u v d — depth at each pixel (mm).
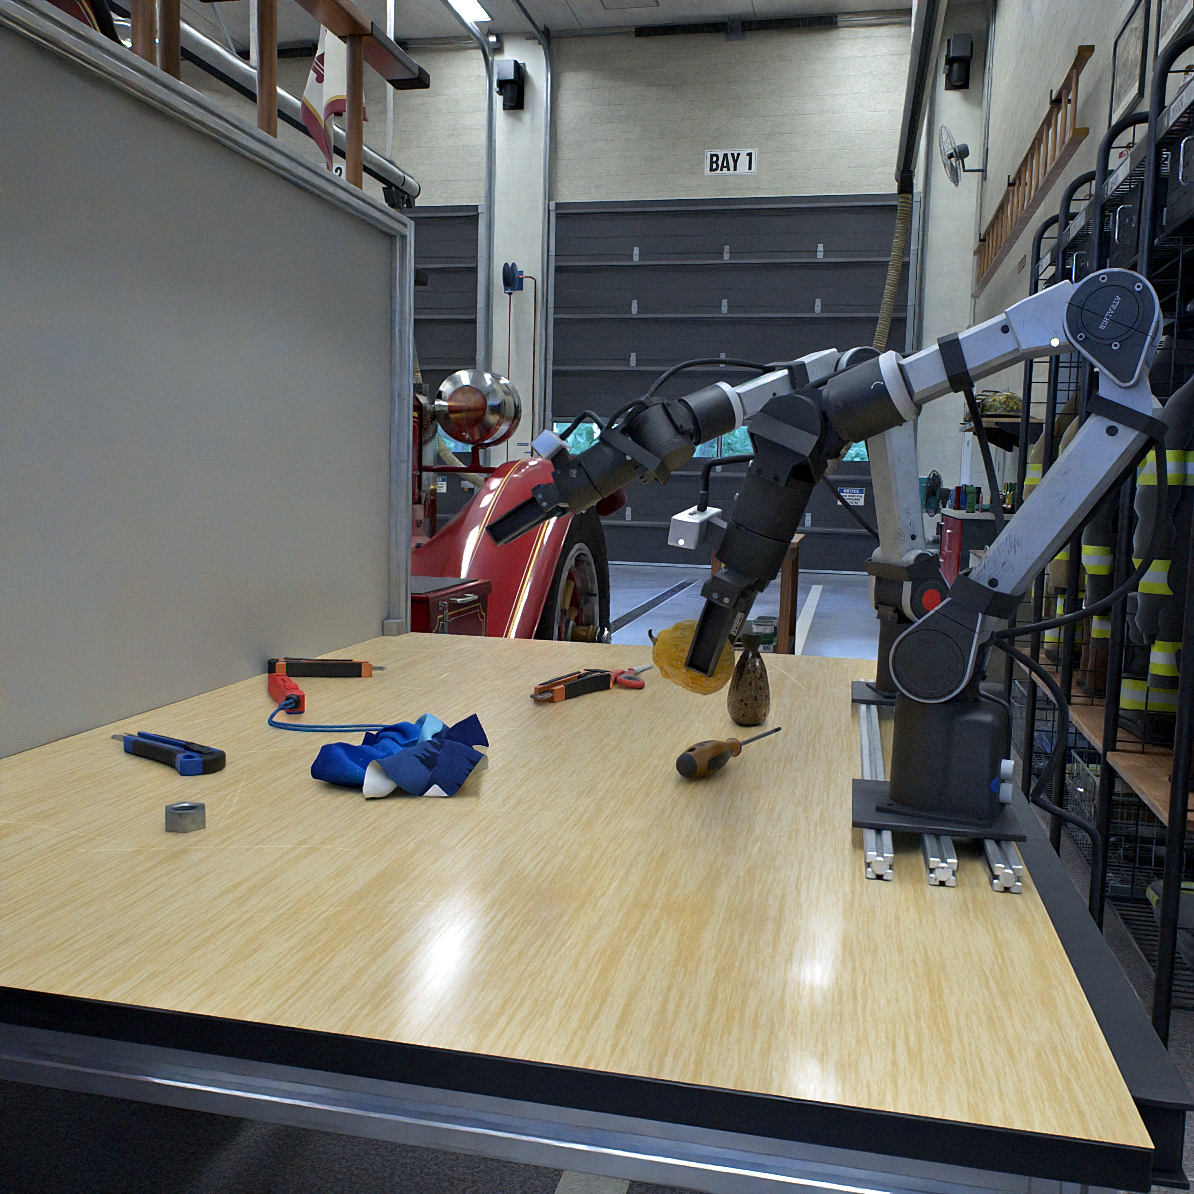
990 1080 551
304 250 1642
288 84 14368
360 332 1840
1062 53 7295
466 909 749
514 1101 573
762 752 1205
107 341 1221
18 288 1088
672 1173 558
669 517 13756
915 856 880
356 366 1832
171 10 1697
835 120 12961
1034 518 852
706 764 1079
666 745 1225
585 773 1100
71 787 1006
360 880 797
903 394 892
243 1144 1803
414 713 1352
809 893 795
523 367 14043
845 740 1271
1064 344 833
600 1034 586
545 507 1236
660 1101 545
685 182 13397
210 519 1434
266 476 1567
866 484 13208
